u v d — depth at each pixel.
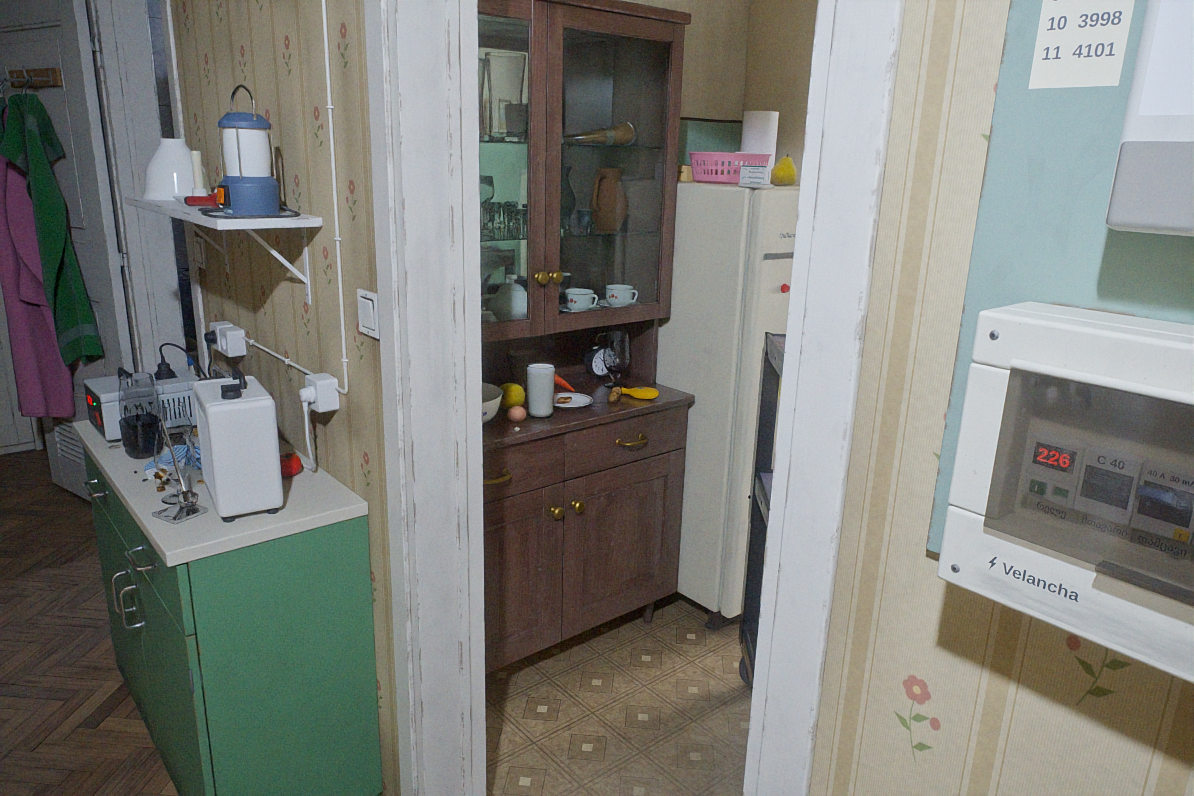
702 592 2.700
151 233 3.067
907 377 0.735
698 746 2.206
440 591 1.631
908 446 0.745
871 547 0.792
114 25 2.837
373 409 1.612
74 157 3.001
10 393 4.015
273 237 1.877
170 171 1.974
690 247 2.496
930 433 0.726
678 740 2.226
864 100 0.712
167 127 4.180
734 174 2.641
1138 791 0.642
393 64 1.340
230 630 1.581
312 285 1.747
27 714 2.248
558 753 2.163
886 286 0.736
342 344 1.659
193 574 1.510
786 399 0.842
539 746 2.187
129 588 1.832
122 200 2.982
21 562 3.048
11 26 3.048
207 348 2.208
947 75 0.665
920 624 0.765
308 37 1.566
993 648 0.714
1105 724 0.653
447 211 1.447
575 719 2.295
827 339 0.779
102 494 1.953
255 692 1.645
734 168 2.491
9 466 3.930
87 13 2.918
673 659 2.583
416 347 1.470
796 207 2.356
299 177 1.707
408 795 1.767
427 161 1.401
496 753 2.157
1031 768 0.705
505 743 2.194
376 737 1.862
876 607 0.799
